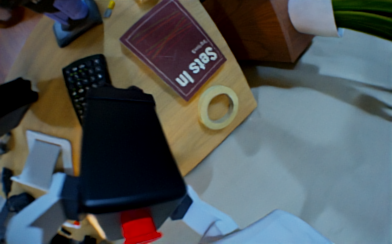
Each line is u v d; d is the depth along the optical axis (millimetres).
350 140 180
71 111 202
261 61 582
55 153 192
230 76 318
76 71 167
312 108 288
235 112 341
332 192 157
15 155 147
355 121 188
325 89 288
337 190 153
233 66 310
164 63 236
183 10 207
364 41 238
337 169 174
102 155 52
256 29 351
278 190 230
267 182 256
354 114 196
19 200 144
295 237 52
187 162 365
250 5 289
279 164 265
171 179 60
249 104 377
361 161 143
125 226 52
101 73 188
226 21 420
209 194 318
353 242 76
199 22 240
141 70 236
